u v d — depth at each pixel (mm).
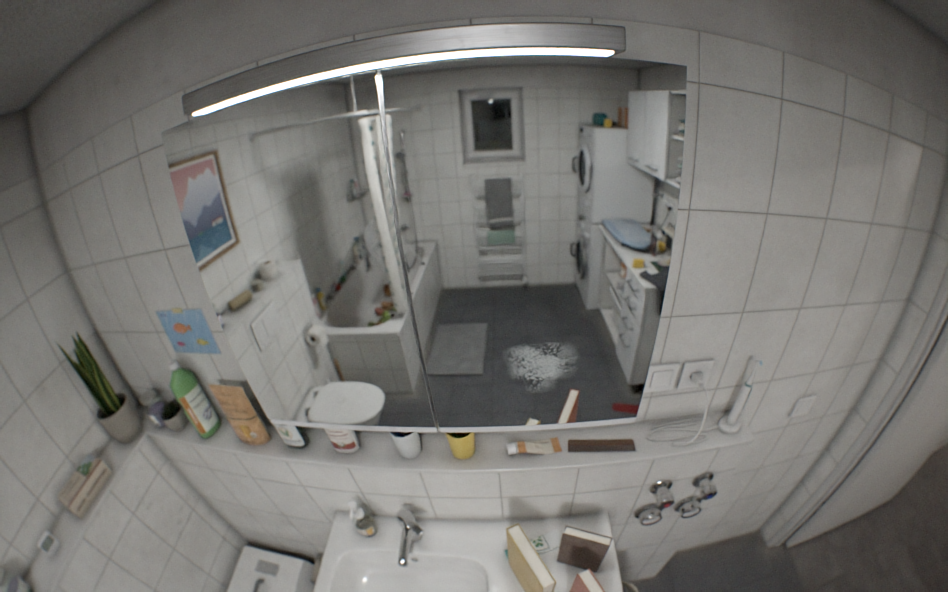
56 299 663
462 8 493
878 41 420
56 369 644
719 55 508
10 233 460
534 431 965
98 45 410
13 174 438
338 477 918
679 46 508
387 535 963
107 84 470
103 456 762
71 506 513
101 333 838
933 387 762
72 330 729
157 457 925
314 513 1054
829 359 874
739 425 880
